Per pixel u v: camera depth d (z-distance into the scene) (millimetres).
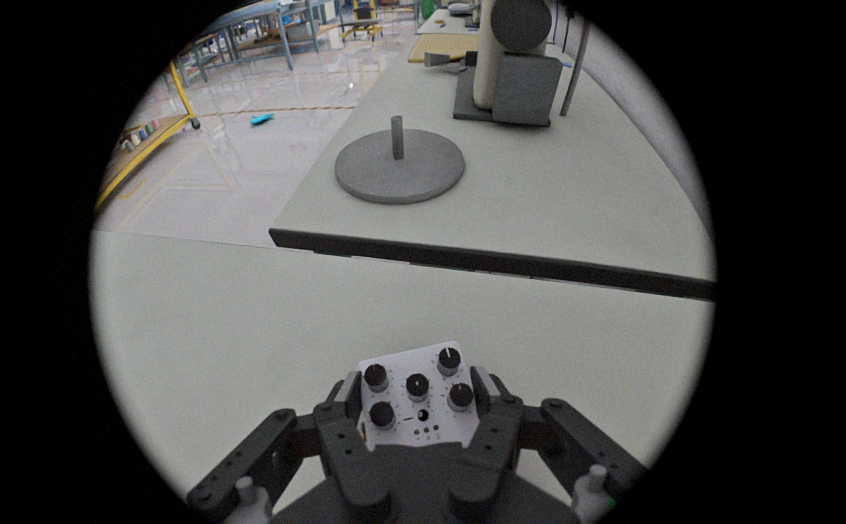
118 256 292
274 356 212
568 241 299
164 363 209
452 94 576
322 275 259
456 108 498
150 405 187
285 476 99
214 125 2497
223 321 233
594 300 229
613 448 76
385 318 229
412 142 422
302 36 3908
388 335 219
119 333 227
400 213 339
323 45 4467
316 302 241
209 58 4145
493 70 424
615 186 360
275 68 3683
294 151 2010
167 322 233
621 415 172
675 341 200
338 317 231
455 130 467
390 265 263
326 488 73
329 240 326
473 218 327
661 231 305
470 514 58
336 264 267
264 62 4041
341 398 127
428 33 1058
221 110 2755
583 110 524
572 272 292
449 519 61
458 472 68
